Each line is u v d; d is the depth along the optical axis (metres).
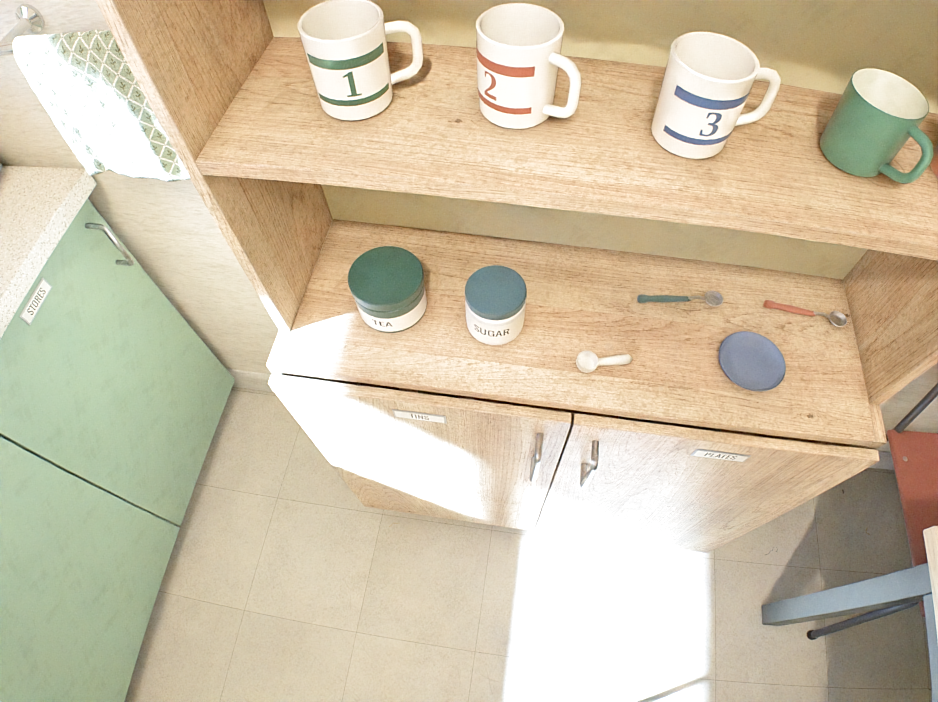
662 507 1.074
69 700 0.985
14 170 0.906
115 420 1.105
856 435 0.748
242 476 1.560
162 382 1.256
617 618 1.389
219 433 1.624
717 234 0.842
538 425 0.797
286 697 1.284
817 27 0.547
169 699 1.266
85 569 1.039
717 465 0.840
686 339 0.823
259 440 1.615
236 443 1.609
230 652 1.330
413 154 0.539
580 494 1.070
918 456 1.130
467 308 0.771
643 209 0.515
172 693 1.274
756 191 0.521
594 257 0.898
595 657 1.343
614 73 0.610
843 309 0.855
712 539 1.251
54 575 0.953
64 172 0.899
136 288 1.127
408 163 0.532
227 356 1.546
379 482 1.198
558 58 0.488
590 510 1.162
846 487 1.560
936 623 0.732
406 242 0.909
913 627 1.361
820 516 1.518
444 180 0.521
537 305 0.850
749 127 0.569
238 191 0.627
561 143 0.549
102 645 1.096
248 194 0.651
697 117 0.494
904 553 1.461
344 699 1.287
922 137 0.466
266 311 1.294
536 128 0.560
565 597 1.414
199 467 1.455
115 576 1.136
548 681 1.315
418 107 0.575
